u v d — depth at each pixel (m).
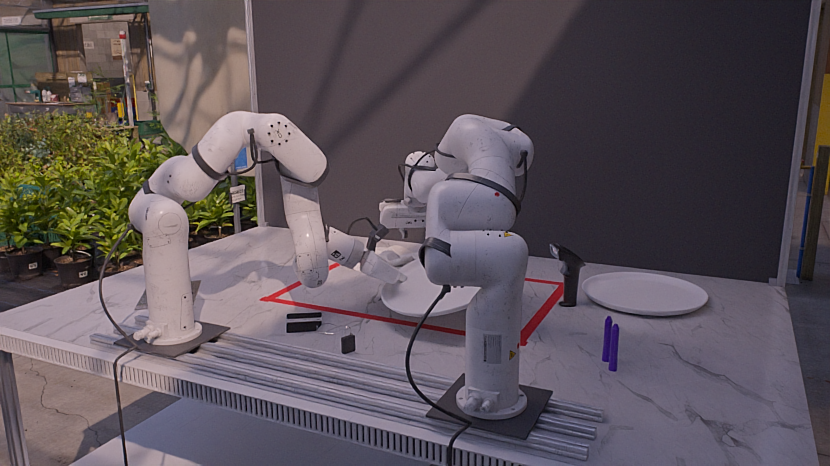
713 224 1.957
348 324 1.646
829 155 4.113
